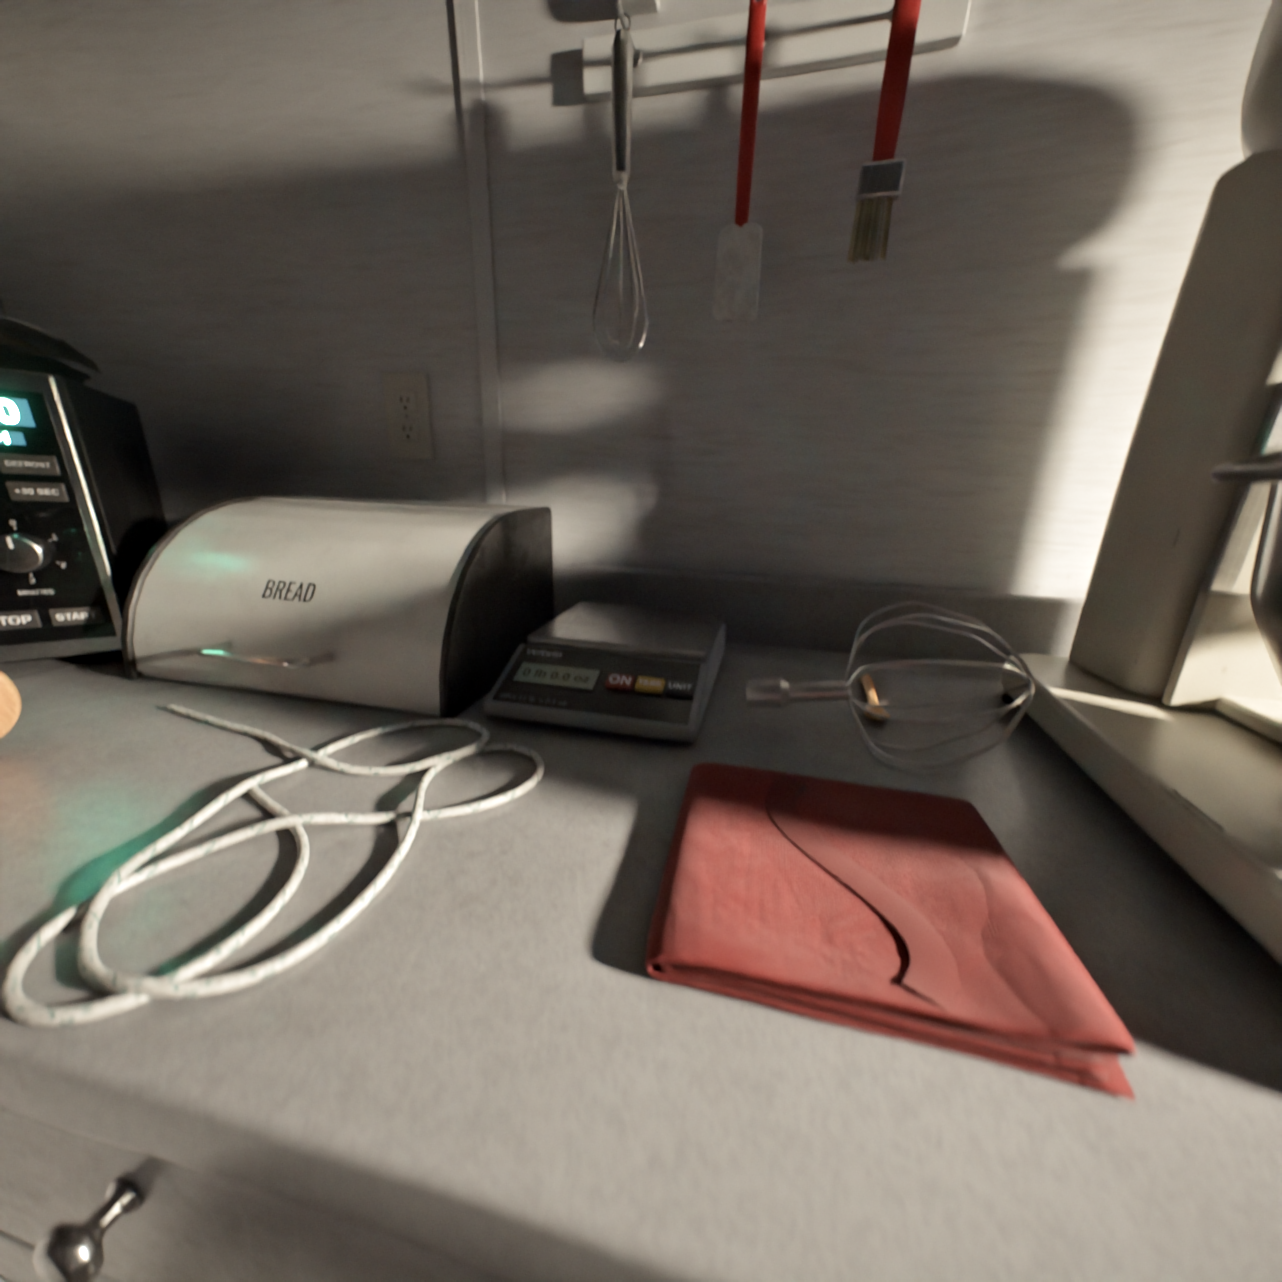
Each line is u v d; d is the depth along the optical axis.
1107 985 0.270
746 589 0.723
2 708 0.437
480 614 0.553
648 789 0.418
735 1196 0.187
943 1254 0.178
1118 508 0.527
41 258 0.857
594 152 0.647
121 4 0.730
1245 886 0.286
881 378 0.640
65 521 0.594
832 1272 0.172
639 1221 0.181
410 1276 0.250
